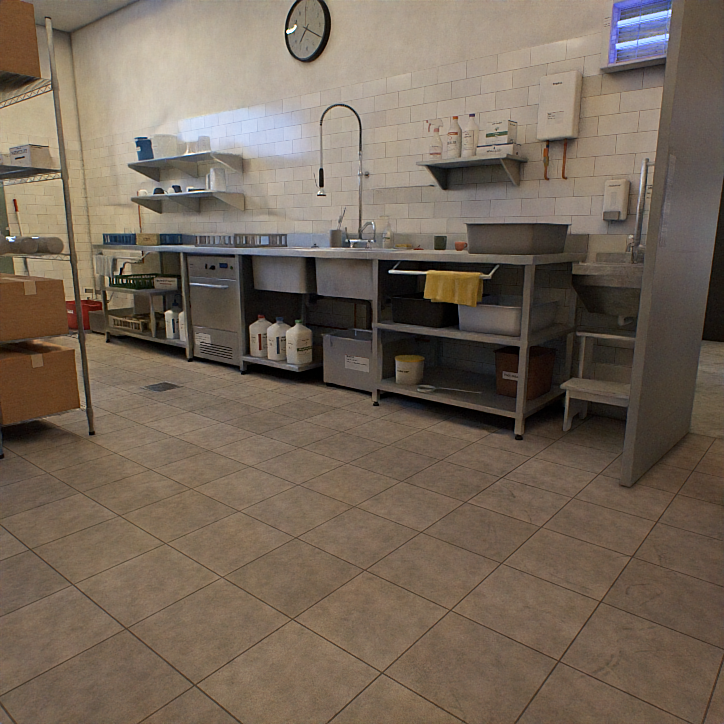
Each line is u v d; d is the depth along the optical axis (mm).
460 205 3613
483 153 3263
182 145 5307
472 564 1788
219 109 4900
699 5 2062
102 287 5322
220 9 4687
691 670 1354
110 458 2625
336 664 1369
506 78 3294
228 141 4895
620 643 1443
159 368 4398
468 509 2148
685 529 2007
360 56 3901
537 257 2685
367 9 3804
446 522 2050
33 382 2729
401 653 1406
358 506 2168
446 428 3050
